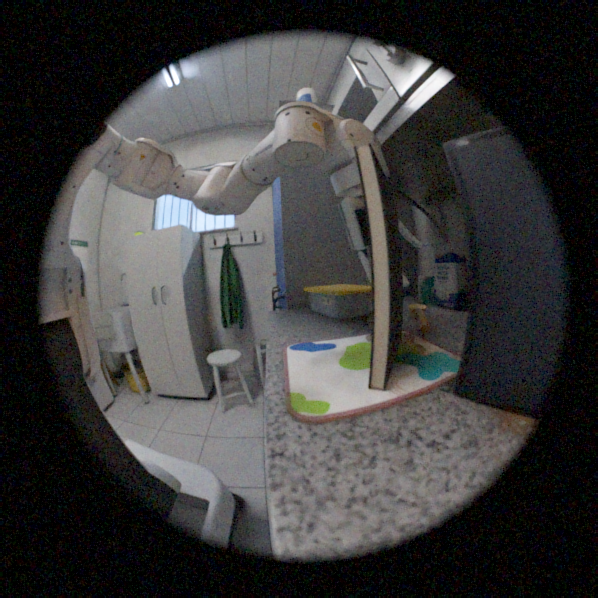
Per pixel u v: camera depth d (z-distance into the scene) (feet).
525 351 0.188
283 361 0.740
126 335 3.392
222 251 5.382
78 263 0.538
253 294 5.690
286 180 1.833
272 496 0.176
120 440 0.556
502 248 0.235
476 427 0.216
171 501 0.549
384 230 0.402
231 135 4.866
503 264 0.239
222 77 2.294
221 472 2.069
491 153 0.179
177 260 3.770
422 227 2.028
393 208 0.626
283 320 1.463
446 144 0.273
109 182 3.901
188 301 4.151
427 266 2.061
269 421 0.385
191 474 1.140
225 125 4.658
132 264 3.494
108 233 4.299
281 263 2.315
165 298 3.793
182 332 3.953
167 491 0.600
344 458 0.259
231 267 5.068
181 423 3.189
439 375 0.454
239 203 1.186
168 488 0.633
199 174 1.167
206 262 5.322
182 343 3.973
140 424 2.651
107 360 4.382
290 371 0.628
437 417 0.302
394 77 0.423
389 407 0.392
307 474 0.227
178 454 2.216
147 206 4.616
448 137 0.620
